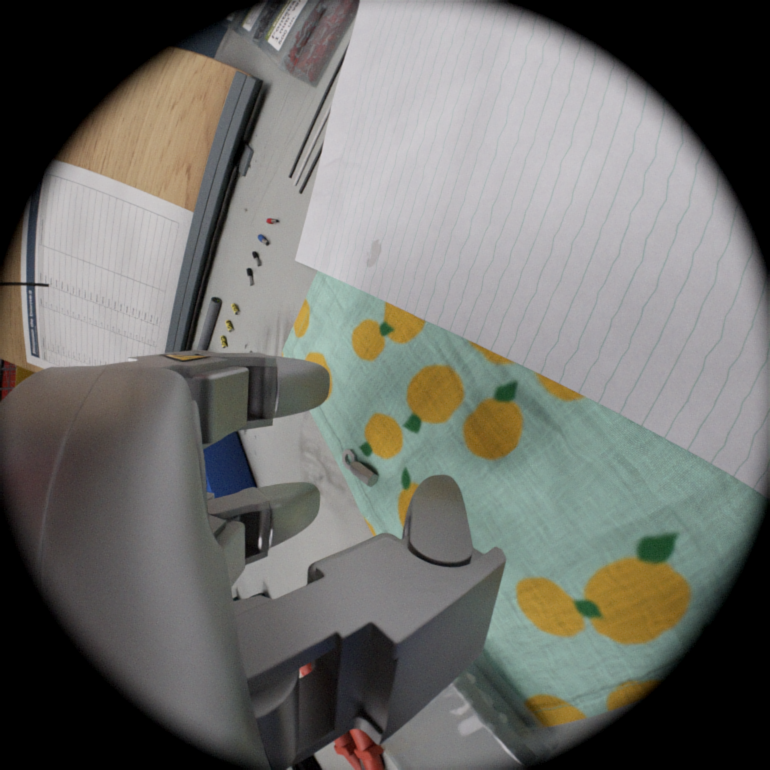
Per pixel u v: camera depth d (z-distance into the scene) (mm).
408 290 163
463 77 134
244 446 319
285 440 262
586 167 105
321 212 212
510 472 132
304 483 163
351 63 183
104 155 280
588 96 101
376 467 187
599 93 98
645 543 99
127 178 298
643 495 100
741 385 80
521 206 123
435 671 60
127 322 400
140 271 361
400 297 168
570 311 112
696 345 88
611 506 106
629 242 98
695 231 85
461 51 133
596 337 107
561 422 117
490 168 129
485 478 140
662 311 94
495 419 136
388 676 51
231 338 329
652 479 98
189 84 255
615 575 105
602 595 108
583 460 112
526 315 124
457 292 144
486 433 139
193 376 93
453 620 60
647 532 98
